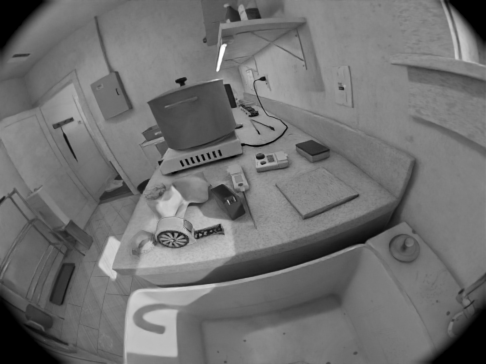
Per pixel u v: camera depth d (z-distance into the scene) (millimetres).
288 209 337
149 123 1848
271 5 425
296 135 650
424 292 139
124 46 1252
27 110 1045
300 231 285
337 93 395
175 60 1497
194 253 288
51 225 1209
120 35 1152
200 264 280
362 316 262
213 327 392
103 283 1058
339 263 294
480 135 85
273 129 738
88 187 2258
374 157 321
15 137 896
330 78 398
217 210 380
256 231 308
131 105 1678
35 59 778
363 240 352
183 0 1060
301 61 484
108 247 1472
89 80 1356
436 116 151
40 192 1009
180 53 1461
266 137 693
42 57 869
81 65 1207
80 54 1115
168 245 293
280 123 821
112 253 1390
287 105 728
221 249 287
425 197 224
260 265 319
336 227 278
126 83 1518
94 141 2733
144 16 1085
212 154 557
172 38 1337
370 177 354
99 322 693
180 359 219
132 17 1050
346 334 283
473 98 76
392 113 254
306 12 306
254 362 266
